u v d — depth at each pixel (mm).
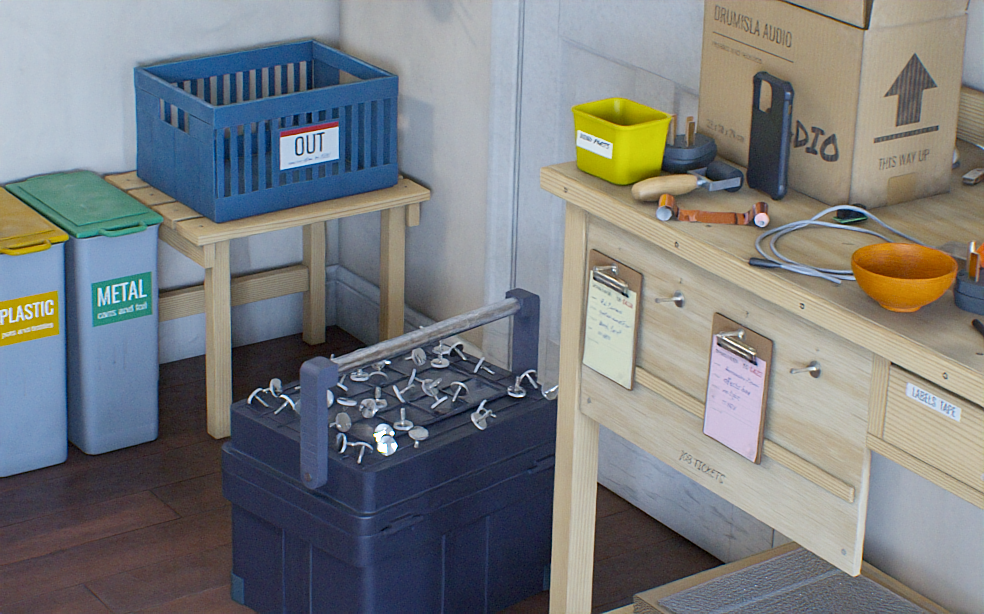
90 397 4341
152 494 4250
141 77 4451
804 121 3075
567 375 3273
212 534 4115
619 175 3104
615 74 4064
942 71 3048
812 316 2769
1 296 4163
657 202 3060
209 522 4156
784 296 2805
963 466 2652
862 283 2714
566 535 3351
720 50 3194
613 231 3129
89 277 4251
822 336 2817
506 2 4260
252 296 4785
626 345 3136
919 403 2692
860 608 3398
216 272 4349
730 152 3216
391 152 4518
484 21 4352
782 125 3036
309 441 3620
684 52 3882
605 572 4028
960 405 2637
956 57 3053
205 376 4741
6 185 4429
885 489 3670
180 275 4769
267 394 3837
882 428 2759
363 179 4498
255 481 3755
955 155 3224
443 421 3760
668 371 3086
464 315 3792
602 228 3149
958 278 2738
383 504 3619
